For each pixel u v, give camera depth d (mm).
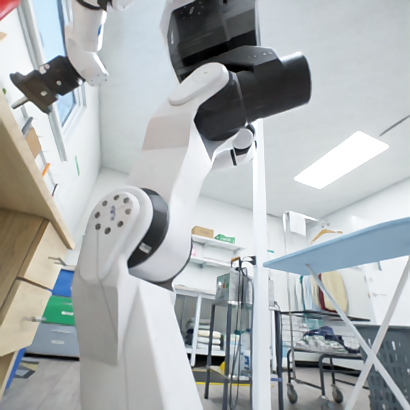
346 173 3464
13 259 633
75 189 2819
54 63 595
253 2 550
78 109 2296
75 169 2586
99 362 283
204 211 4391
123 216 325
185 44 553
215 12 556
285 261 1278
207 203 4494
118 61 2310
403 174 3332
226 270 4039
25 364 1779
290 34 1931
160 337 297
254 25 530
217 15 550
